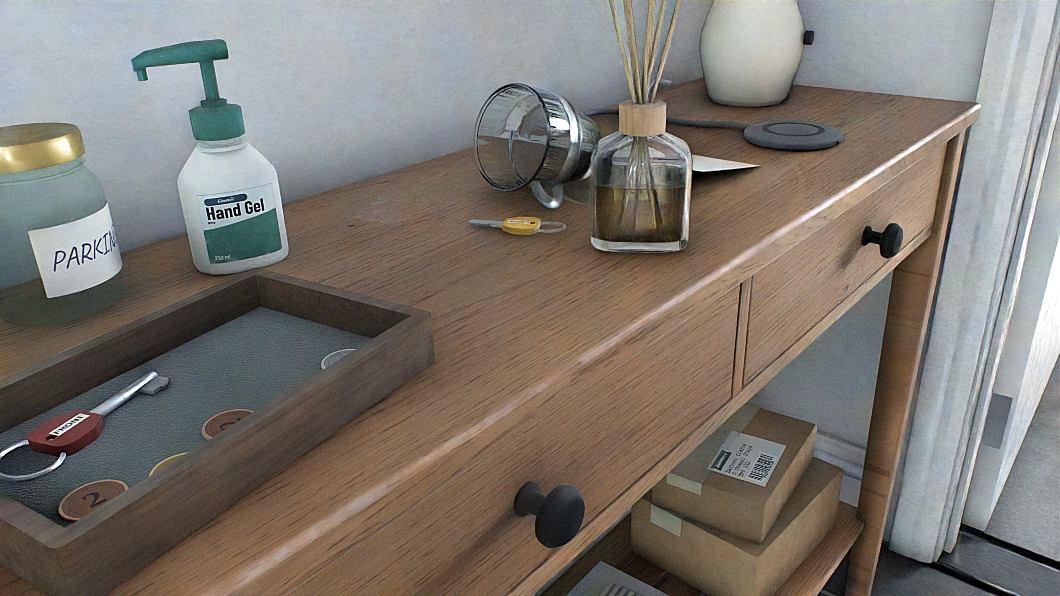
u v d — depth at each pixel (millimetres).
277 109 684
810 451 1141
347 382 372
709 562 1050
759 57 934
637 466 545
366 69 743
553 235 596
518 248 575
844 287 788
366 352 382
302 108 703
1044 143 1119
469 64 840
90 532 275
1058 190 1198
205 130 514
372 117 762
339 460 353
